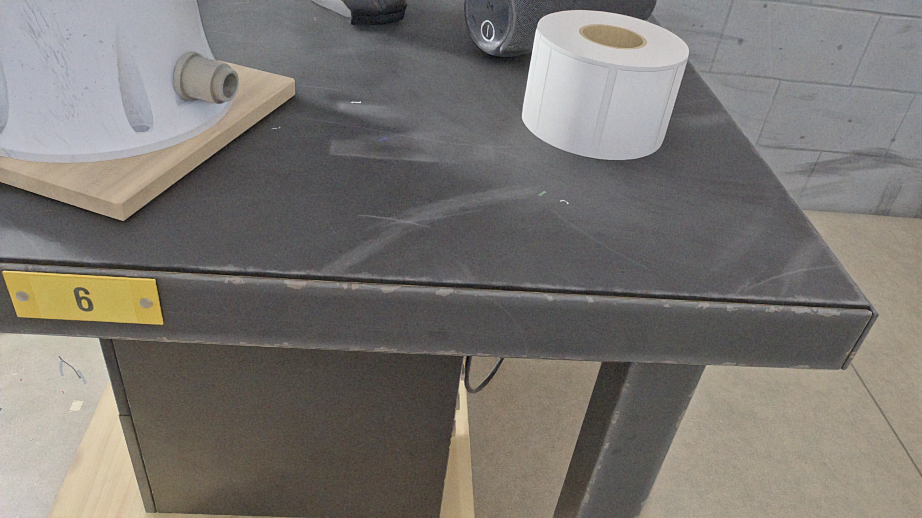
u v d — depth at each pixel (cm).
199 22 42.8
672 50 46.4
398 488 92.2
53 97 36.8
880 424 148.6
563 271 37.0
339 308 35.4
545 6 55.5
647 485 53.8
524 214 40.8
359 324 36.1
